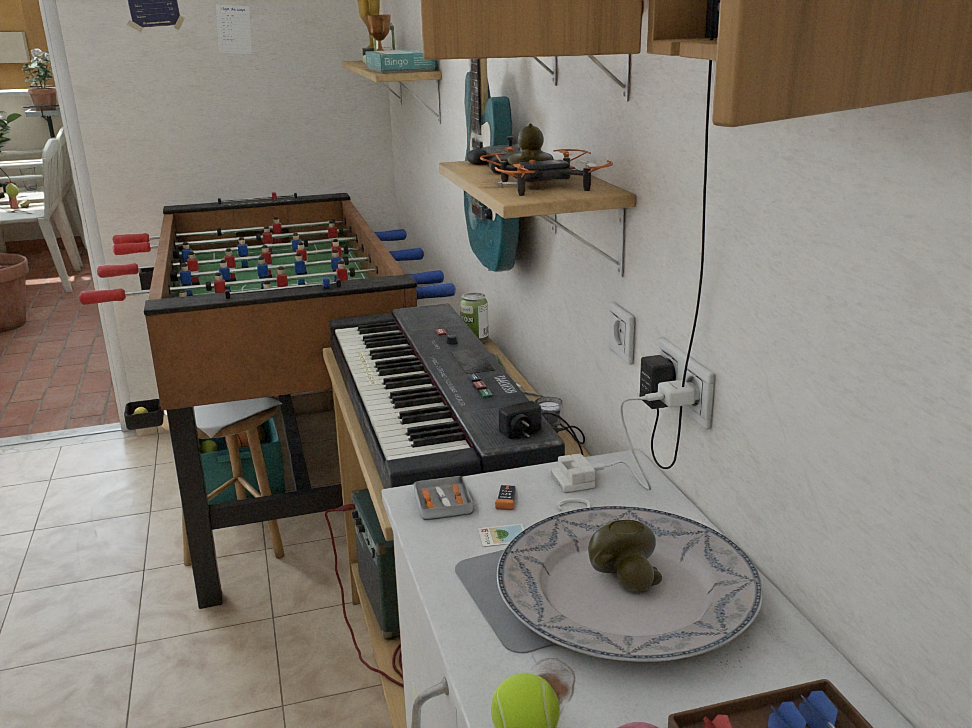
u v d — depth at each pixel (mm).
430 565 1188
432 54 1109
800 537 1072
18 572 2618
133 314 3270
